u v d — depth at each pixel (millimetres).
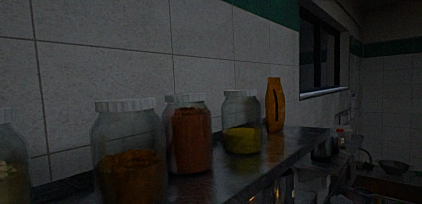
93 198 394
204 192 392
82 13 438
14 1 363
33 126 385
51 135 404
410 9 2938
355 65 2859
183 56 638
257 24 957
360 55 3143
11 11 361
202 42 698
